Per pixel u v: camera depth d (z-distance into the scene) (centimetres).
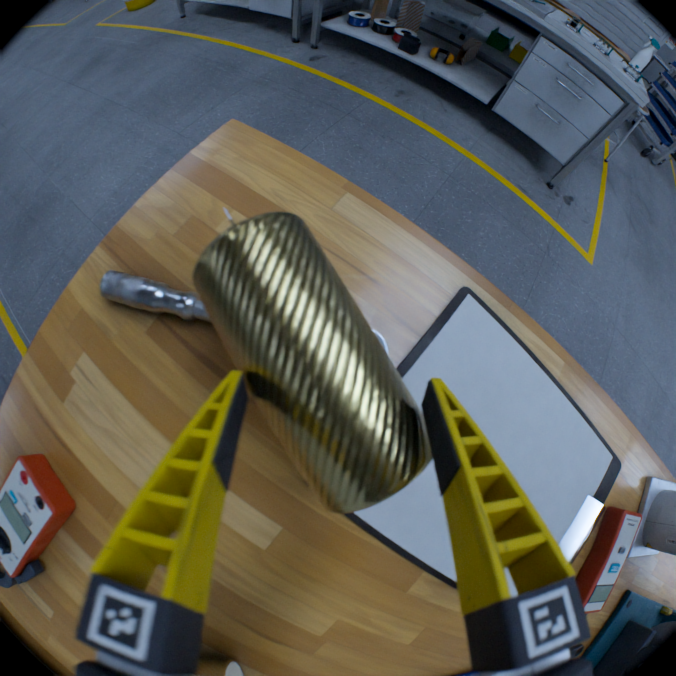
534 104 113.0
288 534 23.0
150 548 6.7
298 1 120.7
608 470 27.2
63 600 16.9
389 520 23.8
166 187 28.1
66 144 119.6
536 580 7.0
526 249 135.6
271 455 24.3
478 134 150.2
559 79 92.2
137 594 5.1
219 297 13.1
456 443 10.6
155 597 5.2
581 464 26.9
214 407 11.5
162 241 26.8
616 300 139.8
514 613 5.3
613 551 22.2
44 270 104.6
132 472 22.2
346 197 30.0
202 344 25.4
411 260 29.3
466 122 151.4
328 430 12.4
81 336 23.9
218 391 12.3
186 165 28.9
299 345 12.6
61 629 15.4
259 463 24.0
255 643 19.8
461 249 130.0
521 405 27.4
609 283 141.4
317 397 12.4
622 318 137.9
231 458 11.5
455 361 27.4
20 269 102.5
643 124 225.1
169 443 23.3
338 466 12.4
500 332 28.6
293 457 13.7
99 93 130.3
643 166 188.9
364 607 22.0
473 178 140.8
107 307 24.8
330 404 12.4
